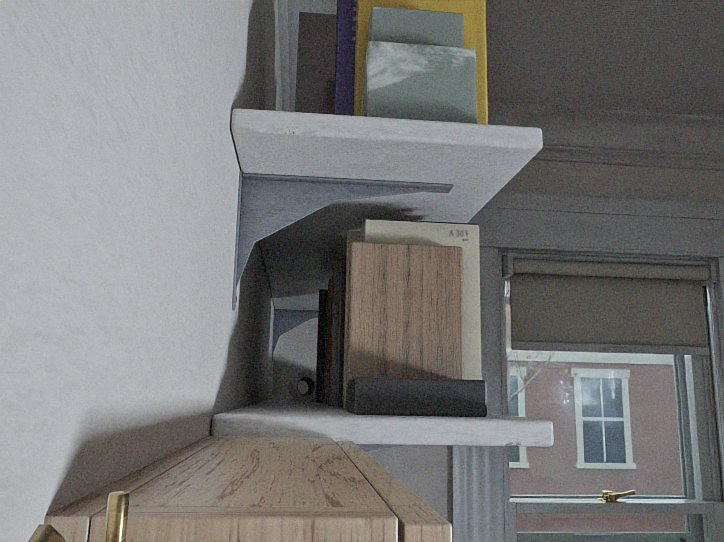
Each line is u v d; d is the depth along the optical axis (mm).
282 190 608
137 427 246
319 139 516
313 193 610
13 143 132
